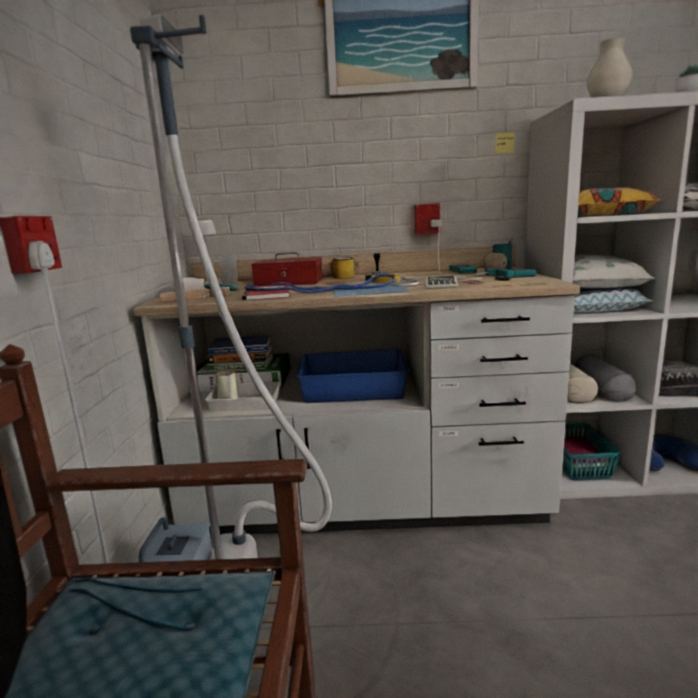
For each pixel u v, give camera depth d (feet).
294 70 6.172
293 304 4.915
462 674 3.992
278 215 6.651
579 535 5.602
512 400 5.232
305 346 7.071
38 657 2.535
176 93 6.260
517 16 5.981
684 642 4.170
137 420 5.146
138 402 5.189
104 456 4.460
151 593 2.936
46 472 3.163
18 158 3.498
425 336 5.121
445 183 6.513
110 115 4.879
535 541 5.541
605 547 5.382
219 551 4.225
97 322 4.450
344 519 5.653
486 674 3.980
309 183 6.535
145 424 5.330
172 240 3.510
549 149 5.734
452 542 5.602
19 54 3.562
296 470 3.099
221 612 2.752
